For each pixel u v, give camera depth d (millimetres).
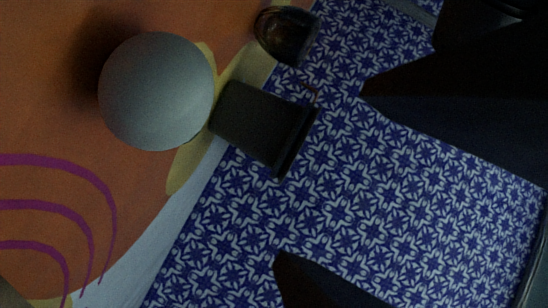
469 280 636
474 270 640
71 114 178
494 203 670
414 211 669
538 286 2590
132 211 355
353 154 692
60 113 167
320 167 687
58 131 172
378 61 735
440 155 692
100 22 160
